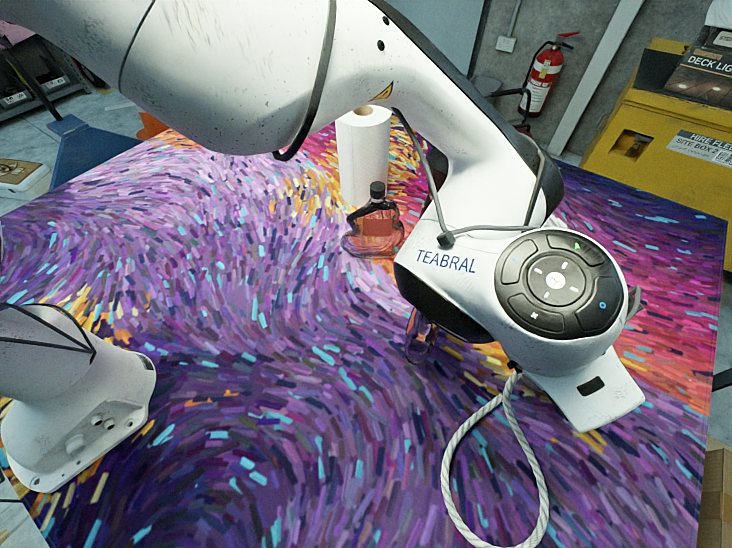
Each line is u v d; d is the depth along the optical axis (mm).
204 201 885
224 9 145
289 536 473
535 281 201
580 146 2426
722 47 1125
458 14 2409
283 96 170
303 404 579
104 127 2697
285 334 657
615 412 282
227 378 606
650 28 1831
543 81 2128
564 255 201
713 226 831
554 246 204
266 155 1006
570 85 2217
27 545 1147
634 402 280
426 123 262
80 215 854
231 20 148
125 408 543
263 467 523
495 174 273
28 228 827
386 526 479
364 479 513
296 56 166
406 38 211
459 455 532
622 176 1529
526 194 271
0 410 573
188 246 792
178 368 617
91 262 764
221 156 1003
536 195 270
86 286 725
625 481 512
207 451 536
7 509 1207
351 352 635
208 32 146
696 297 708
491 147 266
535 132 2544
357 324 670
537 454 533
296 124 187
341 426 558
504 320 207
